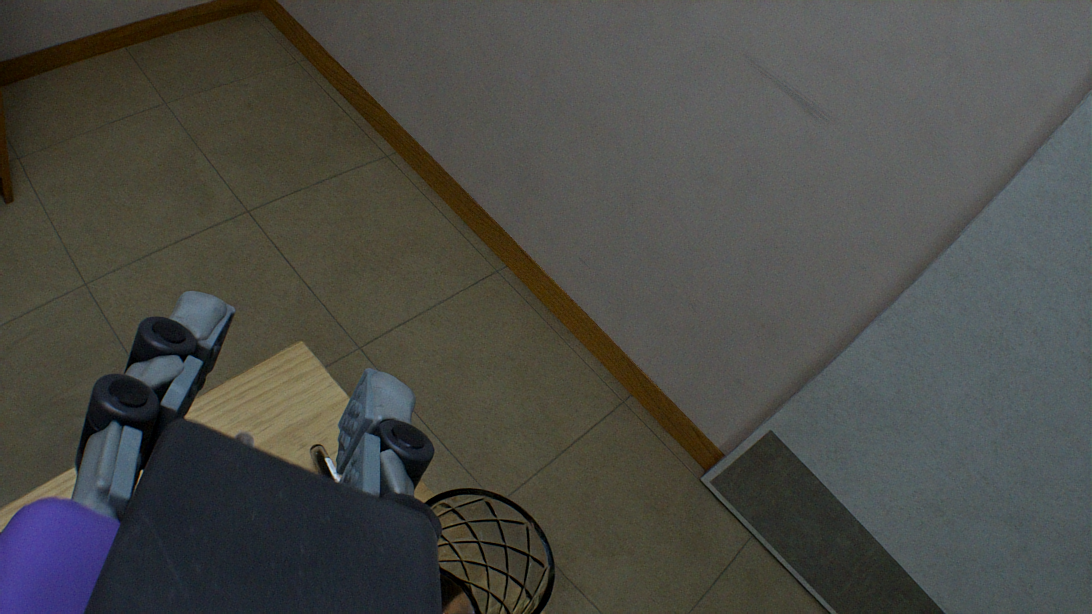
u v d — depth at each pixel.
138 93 1.917
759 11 1.369
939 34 1.171
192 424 0.076
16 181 1.594
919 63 1.216
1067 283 1.137
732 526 1.831
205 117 1.963
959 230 1.287
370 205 2.005
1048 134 1.111
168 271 1.644
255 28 2.264
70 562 0.073
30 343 1.393
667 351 1.842
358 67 2.136
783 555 1.786
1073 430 1.212
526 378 1.867
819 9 1.293
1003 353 1.262
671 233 1.703
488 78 1.853
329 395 0.658
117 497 0.105
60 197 1.626
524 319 1.976
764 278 1.598
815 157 1.420
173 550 0.059
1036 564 1.347
